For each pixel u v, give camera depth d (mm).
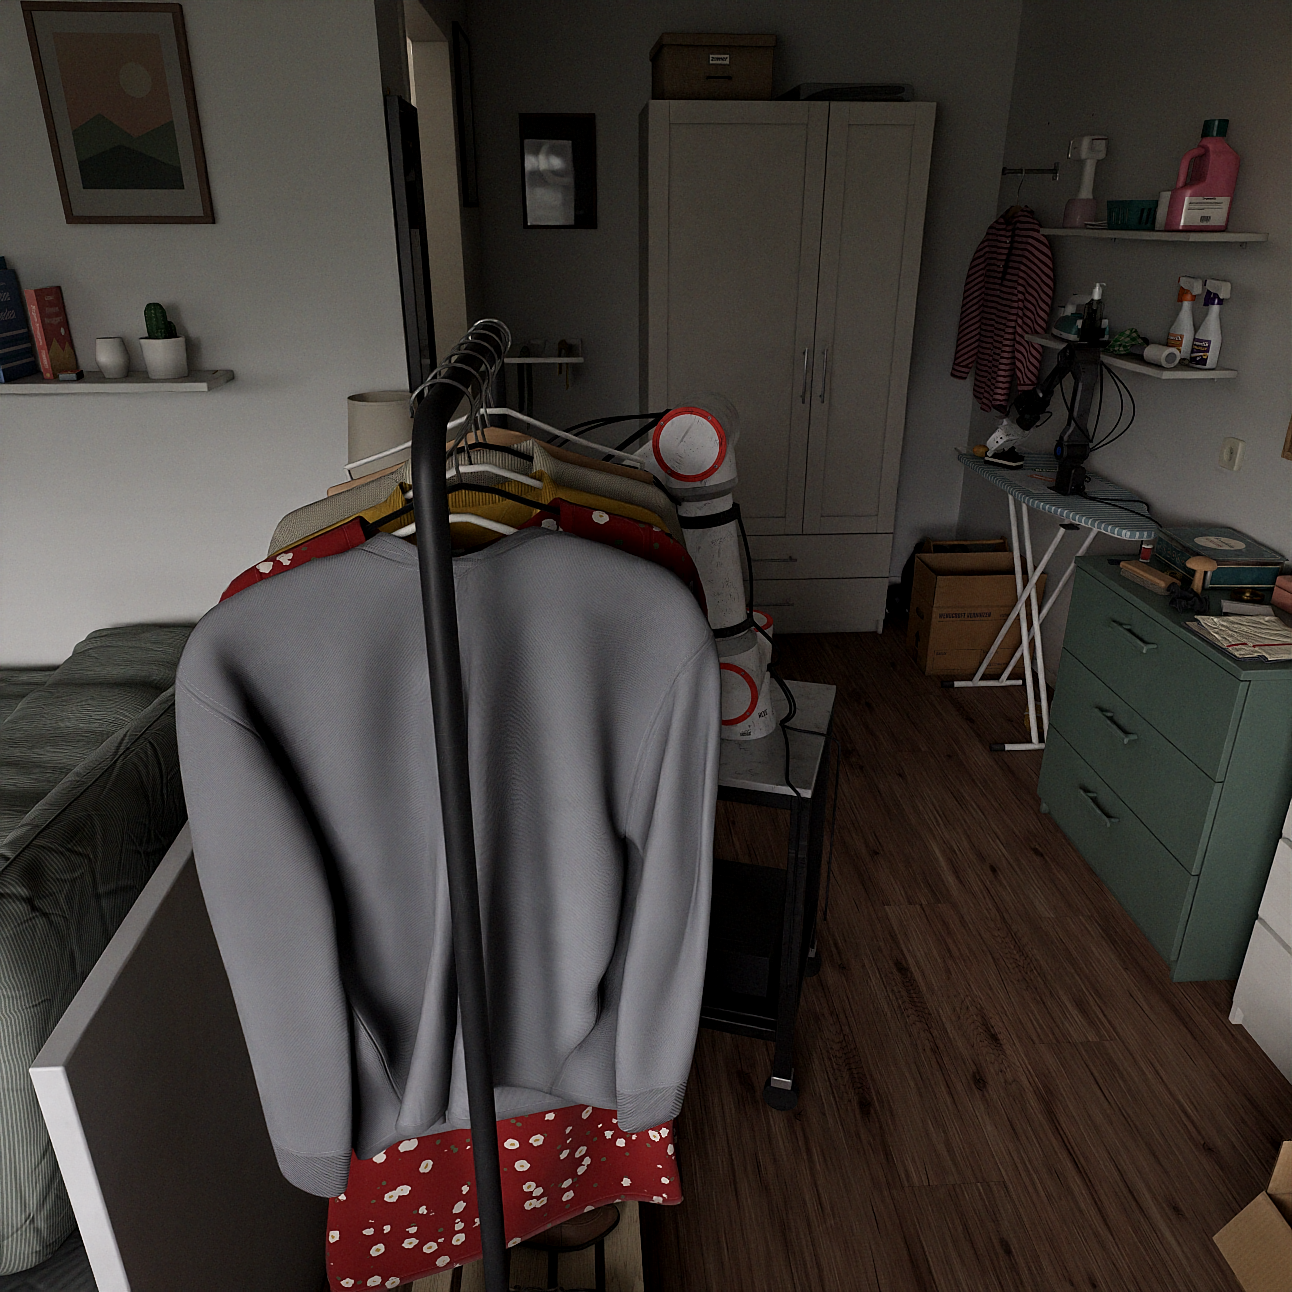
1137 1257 1739
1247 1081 2091
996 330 3852
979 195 4208
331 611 833
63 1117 908
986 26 3967
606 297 4271
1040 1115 2012
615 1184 1363
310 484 2393
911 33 3959
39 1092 895
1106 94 3342
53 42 2001
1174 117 2968
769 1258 1737
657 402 3850
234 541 2435
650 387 3826
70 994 1093
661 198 3571
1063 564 3723
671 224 3614
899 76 4016
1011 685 3841
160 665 2217
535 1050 1125
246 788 857
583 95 3970
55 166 2083
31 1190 1092
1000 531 4277
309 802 927
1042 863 2791
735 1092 2064
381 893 987
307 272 2211
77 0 1990
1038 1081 2091
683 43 3439
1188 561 2401
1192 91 2879
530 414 3921
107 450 2332
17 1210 1094
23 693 2309
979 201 4217
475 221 3971
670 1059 1107
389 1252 1240
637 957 1037
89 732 1928
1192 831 2234
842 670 3965
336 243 2192
